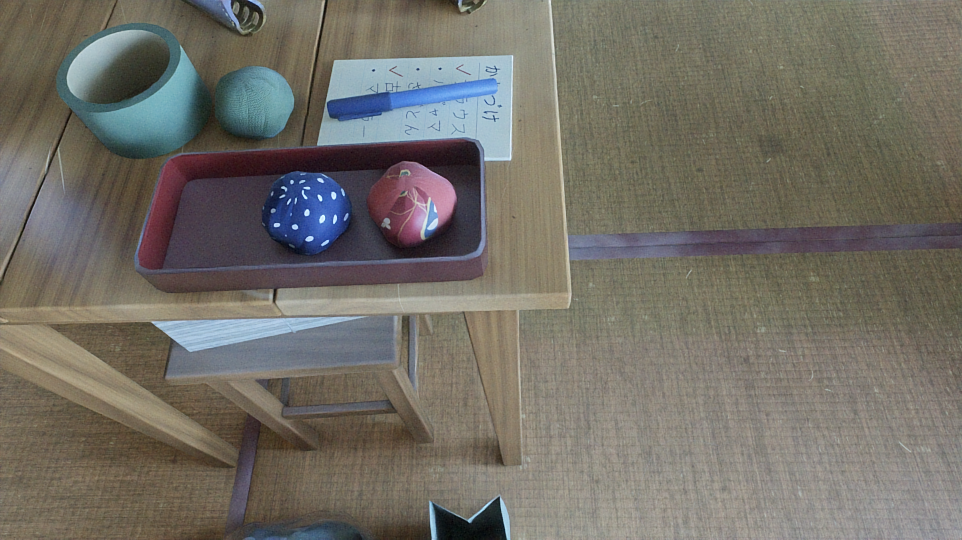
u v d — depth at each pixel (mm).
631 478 1015
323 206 397
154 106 445
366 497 1032
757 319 1126
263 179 455
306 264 387
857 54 1403
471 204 431
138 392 790
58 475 1089
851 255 1172
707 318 1134
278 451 1079
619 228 1239
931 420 1023
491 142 456
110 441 1111
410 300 406
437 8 534
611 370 1102
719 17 1491
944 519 954
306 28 535
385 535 1002
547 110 471
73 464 1096
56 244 447
